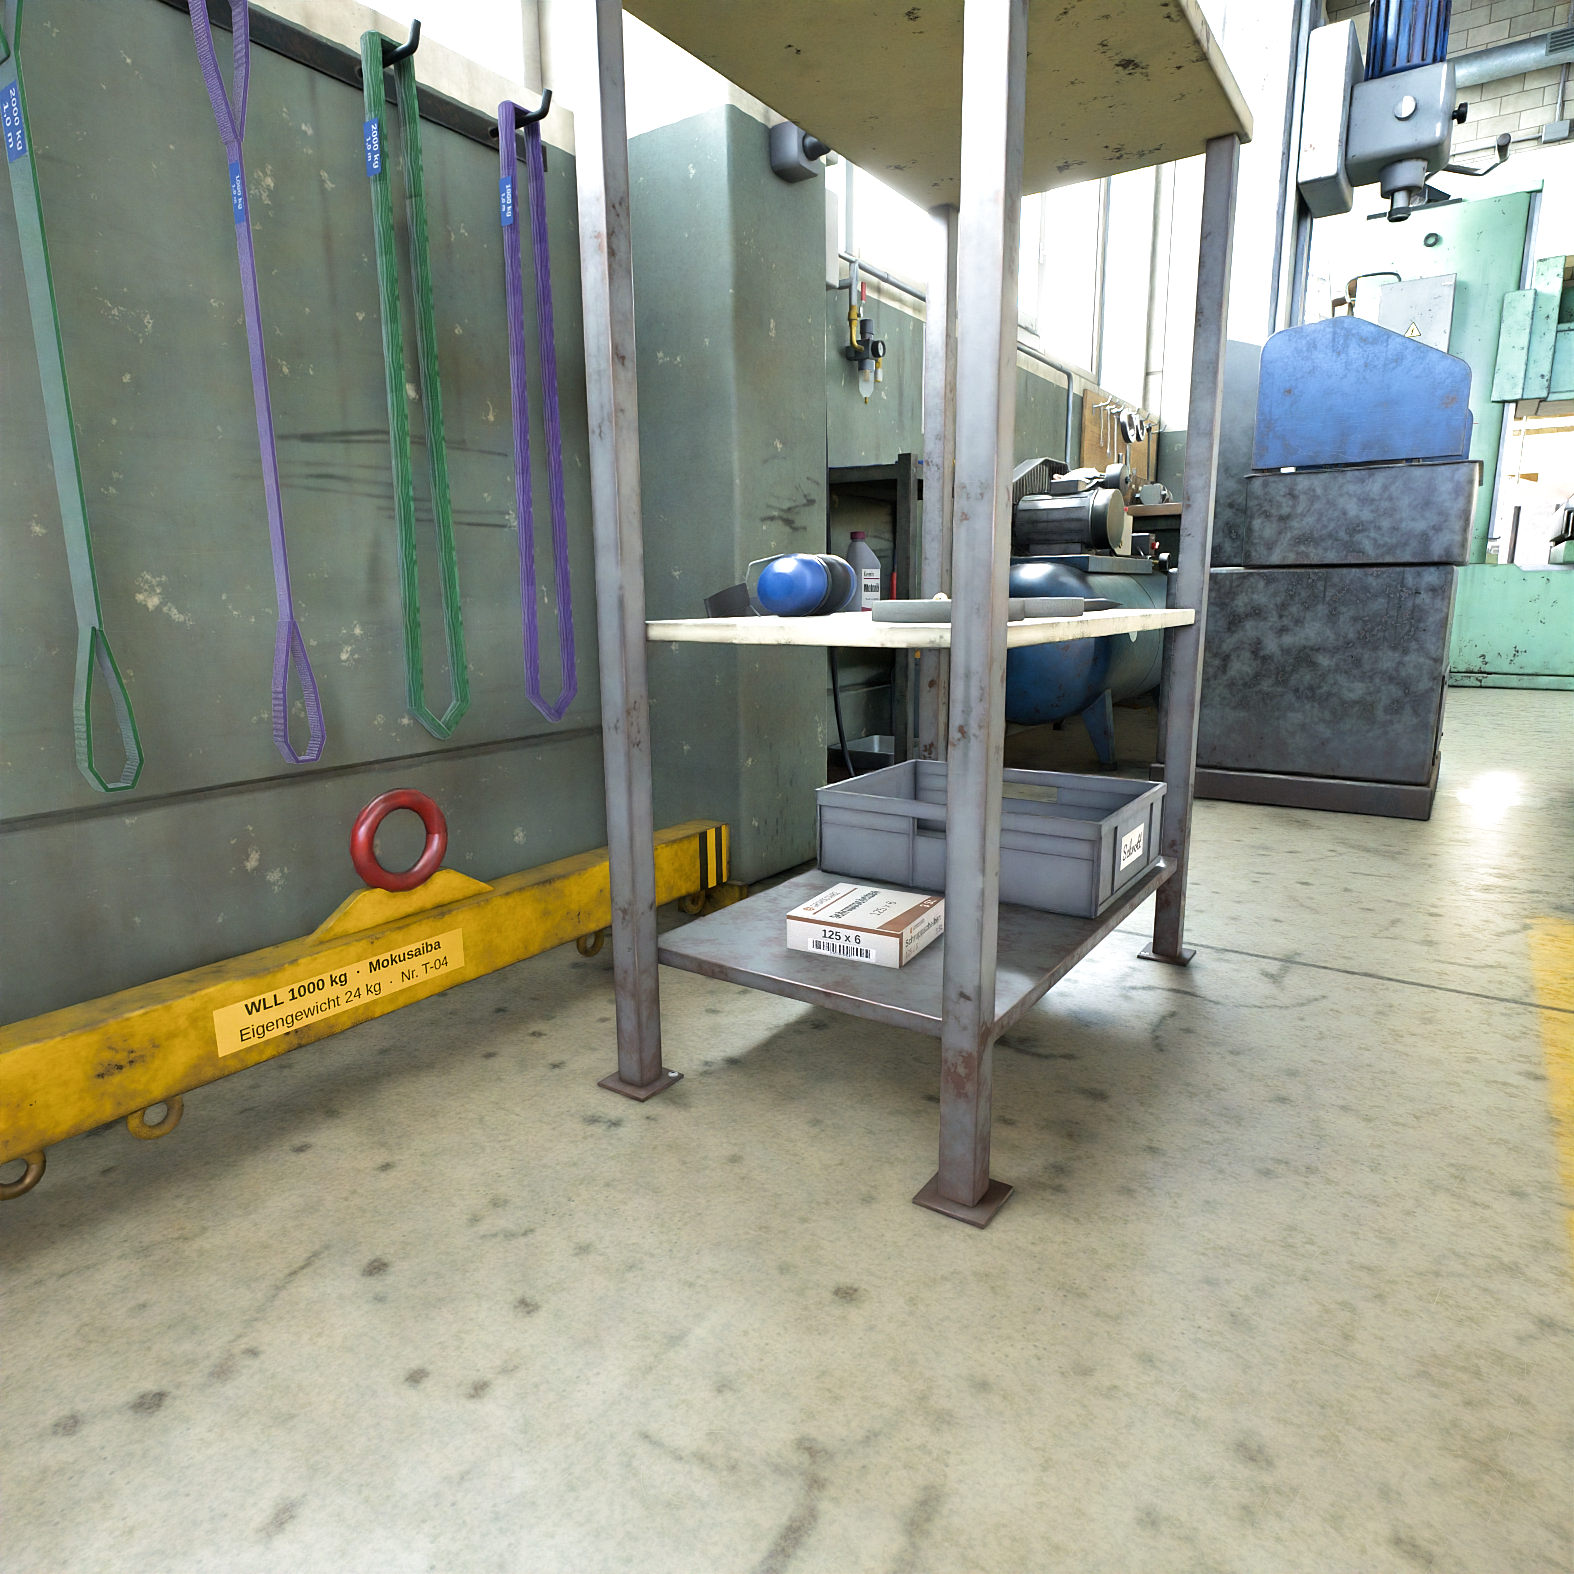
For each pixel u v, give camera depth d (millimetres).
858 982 1008
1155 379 5041
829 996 989
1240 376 2575
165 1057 958
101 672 1262
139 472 1274
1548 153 7058
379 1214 900
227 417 1355
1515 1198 906
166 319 1282
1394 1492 613
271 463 1327
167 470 1301
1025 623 882
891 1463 637
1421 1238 852
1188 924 1652
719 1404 685
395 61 1408
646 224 1744
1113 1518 598
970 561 789
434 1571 570
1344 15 7578
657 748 1940
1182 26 1028
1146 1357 723
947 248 1503
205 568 1352
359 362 1503
